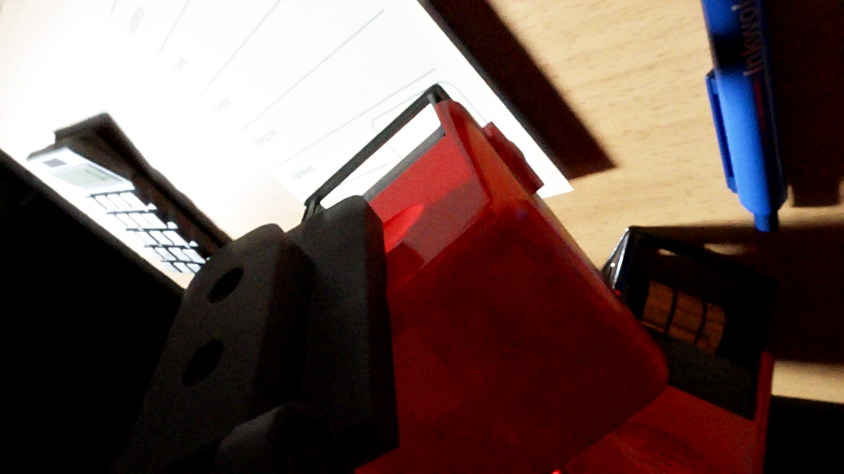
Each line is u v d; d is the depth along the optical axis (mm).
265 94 227
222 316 60
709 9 119
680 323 186
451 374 67
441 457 72
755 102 130
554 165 194
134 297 5276
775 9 124
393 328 65
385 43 175
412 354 66
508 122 177
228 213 373
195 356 58
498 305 64
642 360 70
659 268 211
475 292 64
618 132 170
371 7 166
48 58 316
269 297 58
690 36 137
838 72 128
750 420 161
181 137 316
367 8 167
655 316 188
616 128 169
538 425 72
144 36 235
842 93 131
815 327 196
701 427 157
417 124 198
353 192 256
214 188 351
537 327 66
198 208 392
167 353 61
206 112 261
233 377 51
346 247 71
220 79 234
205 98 251
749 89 128
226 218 382
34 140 446
